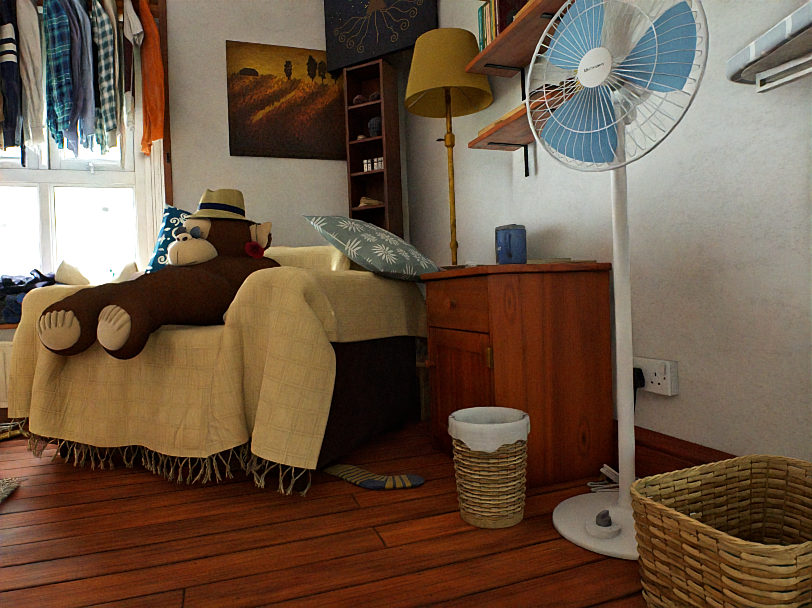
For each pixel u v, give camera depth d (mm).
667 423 1323
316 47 2887
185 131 2666
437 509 1285
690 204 1227
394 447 1825
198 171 2689
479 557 1045
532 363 1386
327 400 1339
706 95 1169
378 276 1810
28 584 983
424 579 968
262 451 1294
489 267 1328
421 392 2190
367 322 1675
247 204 2773
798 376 1005
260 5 2784
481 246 2236
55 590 962
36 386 1630
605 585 920
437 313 1687
